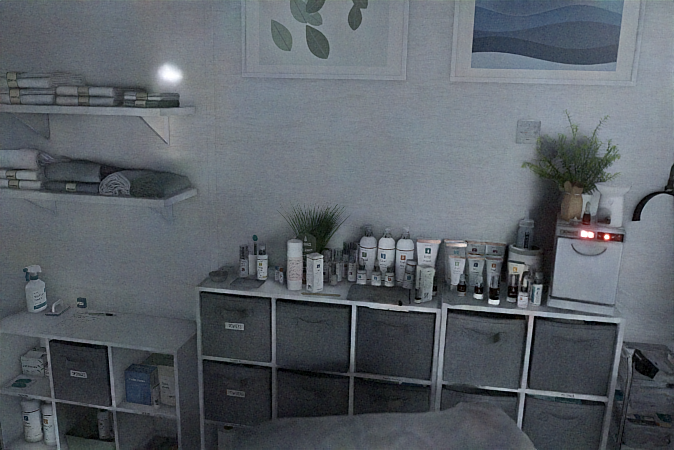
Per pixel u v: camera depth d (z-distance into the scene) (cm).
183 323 252.8
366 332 211.5
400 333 206.3
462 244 216.4
